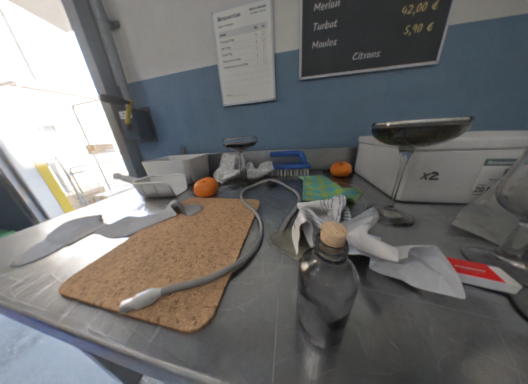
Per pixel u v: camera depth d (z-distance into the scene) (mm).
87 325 123
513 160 222
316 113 531
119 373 398
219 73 538
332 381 87
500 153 224
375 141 376
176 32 521
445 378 83
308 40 451
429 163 254
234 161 548
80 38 537
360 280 147
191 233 237
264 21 455
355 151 532
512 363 85
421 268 140
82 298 142
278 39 472
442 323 108
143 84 617
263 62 498
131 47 570
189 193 426
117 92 644
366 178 423
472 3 359
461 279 133
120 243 222
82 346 126
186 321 120
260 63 500
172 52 548
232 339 110
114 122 647
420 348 96
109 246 222
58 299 146
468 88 420
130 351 106
